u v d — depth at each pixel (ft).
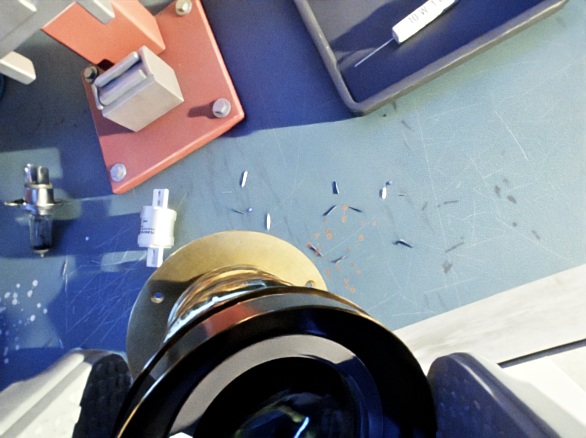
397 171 0.749
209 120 0.888
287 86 0.866
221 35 0.956
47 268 1.081
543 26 0.686
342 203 0.783
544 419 0.193
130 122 0.919
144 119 0.929
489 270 0.667
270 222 0.838
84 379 0.227
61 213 1.089
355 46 0.803
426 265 0.707
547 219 0.645
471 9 0.724
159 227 0.853
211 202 0.902
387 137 0.765
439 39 0.739
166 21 0.980
